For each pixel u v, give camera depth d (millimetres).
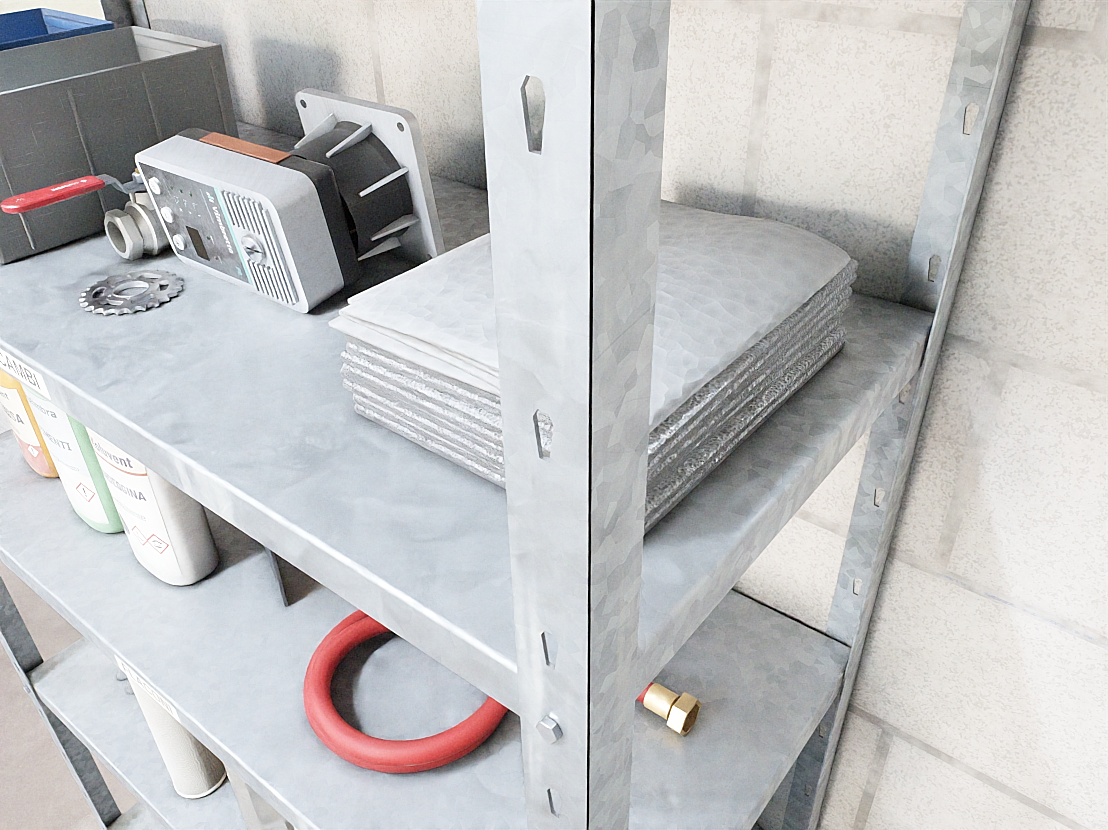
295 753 733
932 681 777
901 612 764
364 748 694
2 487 1031
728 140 663
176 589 890
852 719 860
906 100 572
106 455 819
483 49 228
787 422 515
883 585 762
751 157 657
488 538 439
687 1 633
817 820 959
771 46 610
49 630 2024
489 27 224
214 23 986
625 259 253
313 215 603
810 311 507
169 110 776
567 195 233
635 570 336
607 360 265
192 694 784
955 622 733
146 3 1049
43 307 653
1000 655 721
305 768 722
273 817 934
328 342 602
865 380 550
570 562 307
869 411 546
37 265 714
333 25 869
